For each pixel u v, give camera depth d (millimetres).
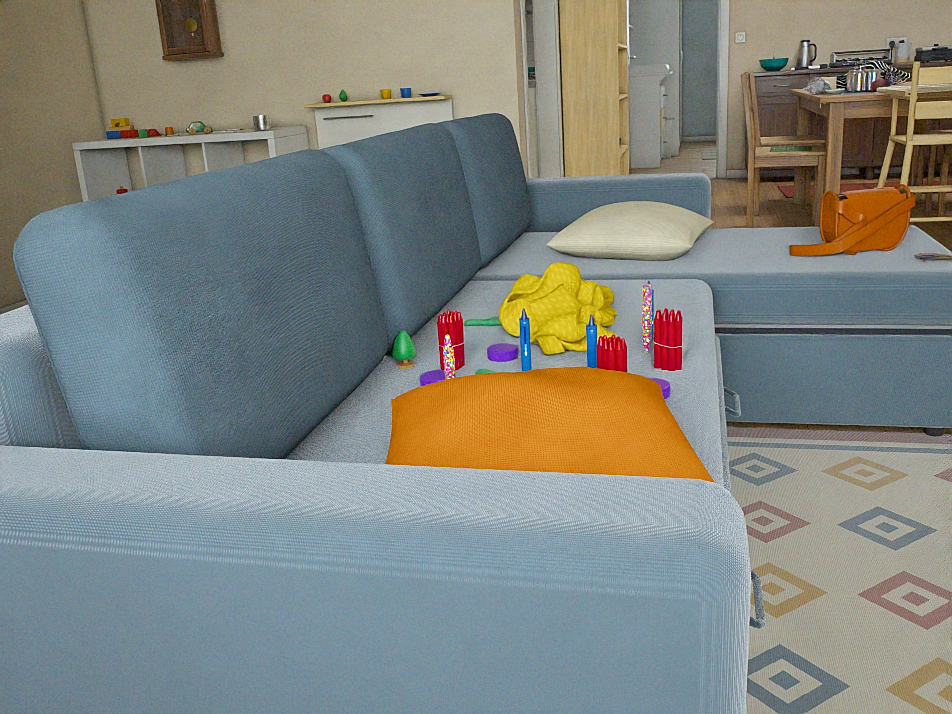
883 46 6865
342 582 705
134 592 763
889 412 2136
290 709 761
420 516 707
